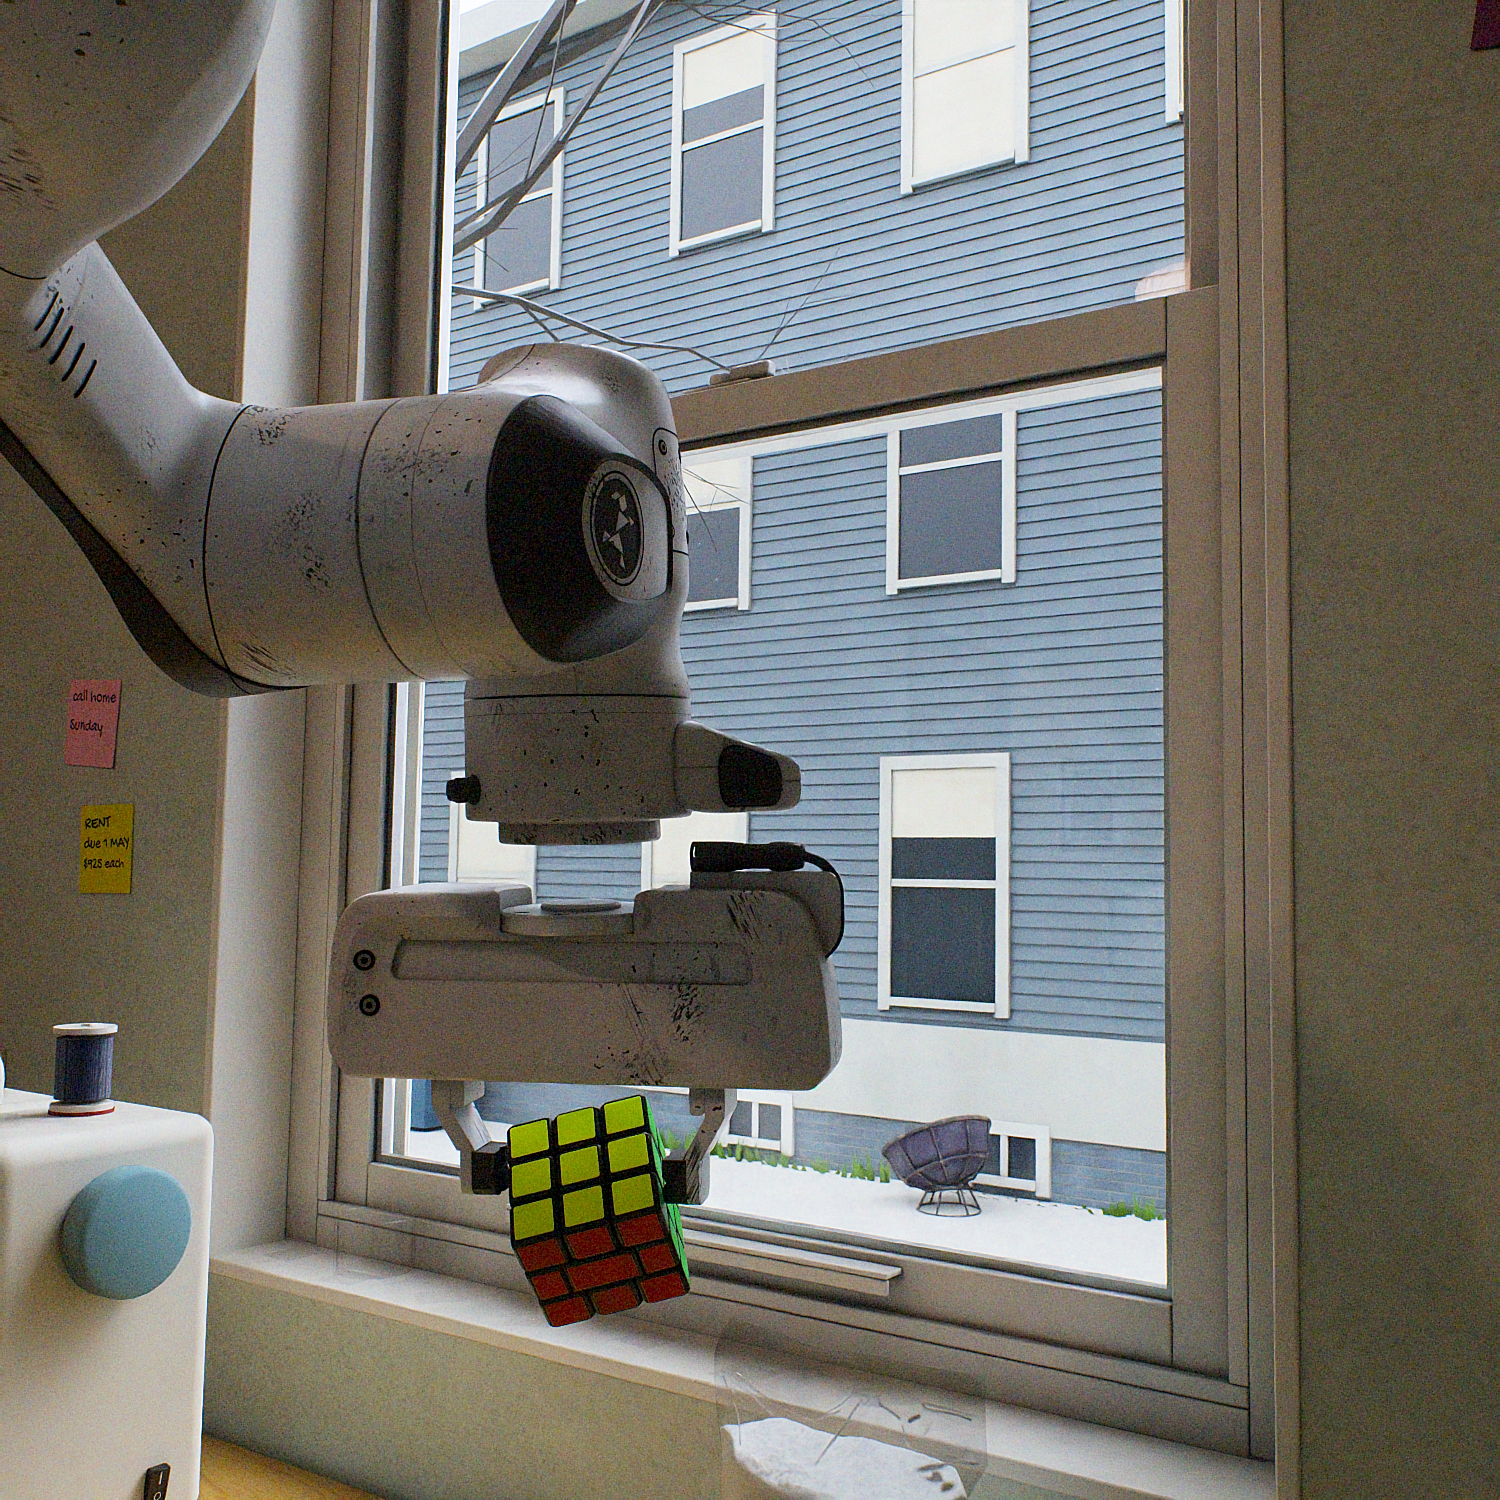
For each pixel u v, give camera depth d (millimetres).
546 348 567
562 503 478
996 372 968
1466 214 734
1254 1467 807
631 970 582
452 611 480
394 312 1350
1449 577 726
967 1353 918
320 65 1340
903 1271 958
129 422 462
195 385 1304
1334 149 772
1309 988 749
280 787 1281
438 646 492
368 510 478
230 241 1291
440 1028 595
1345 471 757
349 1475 1101
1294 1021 750
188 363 1312
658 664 579
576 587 485
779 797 615
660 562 538
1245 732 851
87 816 1344
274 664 515
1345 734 748
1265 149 789
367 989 601
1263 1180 827
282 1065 1273
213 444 501
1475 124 735
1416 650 732
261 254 1282
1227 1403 830
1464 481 726
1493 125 730
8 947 1403
